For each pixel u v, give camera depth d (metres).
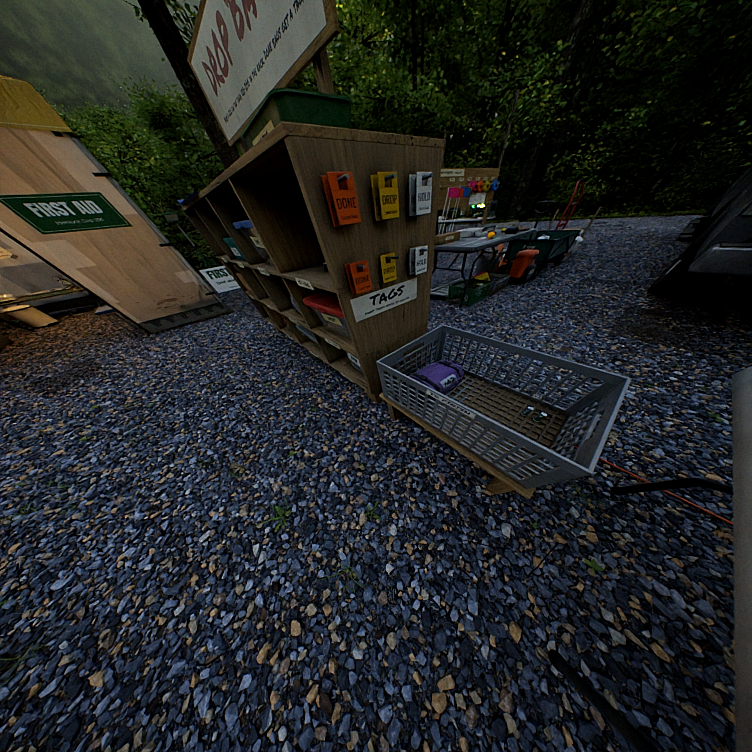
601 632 0.517
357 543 0.705
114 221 1.746
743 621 0.179
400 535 0.711
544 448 0.406
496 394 0.853
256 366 1.644
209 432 1.154
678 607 0.538
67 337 2.558
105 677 0.534
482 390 0.865
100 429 1.253
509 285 2.590
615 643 0.507
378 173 0.408
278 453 1.005
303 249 0.787
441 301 2.394
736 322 1.522
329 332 0.973
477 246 1.598
